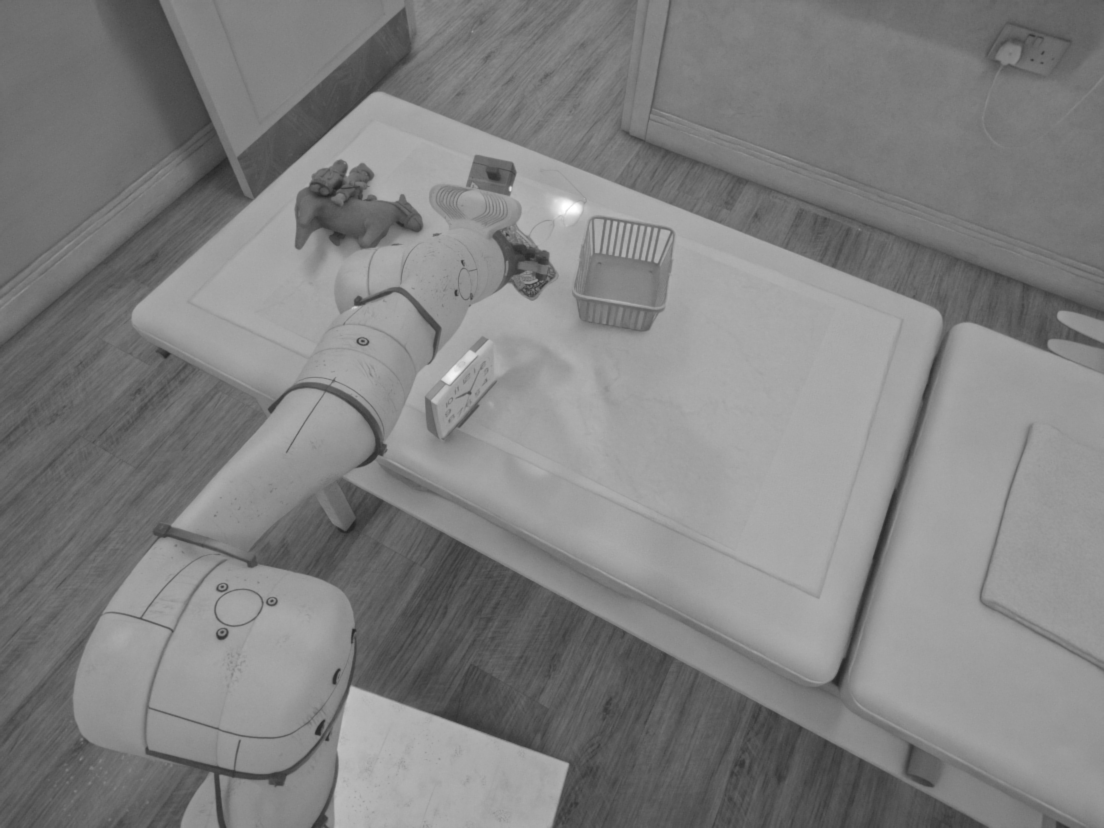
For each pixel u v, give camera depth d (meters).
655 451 0.979
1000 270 2.152
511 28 2.735
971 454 0.997
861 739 1.228
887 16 1.793
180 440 1.762
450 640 1.536
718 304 1.120
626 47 2.699
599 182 1.258
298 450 0.405
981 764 0.803
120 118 1.934
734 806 1.393
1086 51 1.650
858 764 1.440
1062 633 0.858
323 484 0.431
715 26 2.022
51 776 1.375
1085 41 1.637
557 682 1.500
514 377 1.034
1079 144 1.805
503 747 0.932
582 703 1.480
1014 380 1.067
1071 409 1.044
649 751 1.438
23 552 1.601
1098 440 1.017
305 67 2.162
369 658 1.510
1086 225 1.948
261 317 1.074
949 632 0.866
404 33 2.546
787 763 1.436
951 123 1.915
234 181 2.243
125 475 1.707
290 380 1.018
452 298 0.538
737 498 0.947
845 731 1.234
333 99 2.337
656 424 1.002
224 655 0.299
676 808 1.387
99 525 1.640
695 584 0.885
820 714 1.247
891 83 1.911
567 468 0.961
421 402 1.007
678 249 1.179
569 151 2.378
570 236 1.185
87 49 1.777
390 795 0.898
